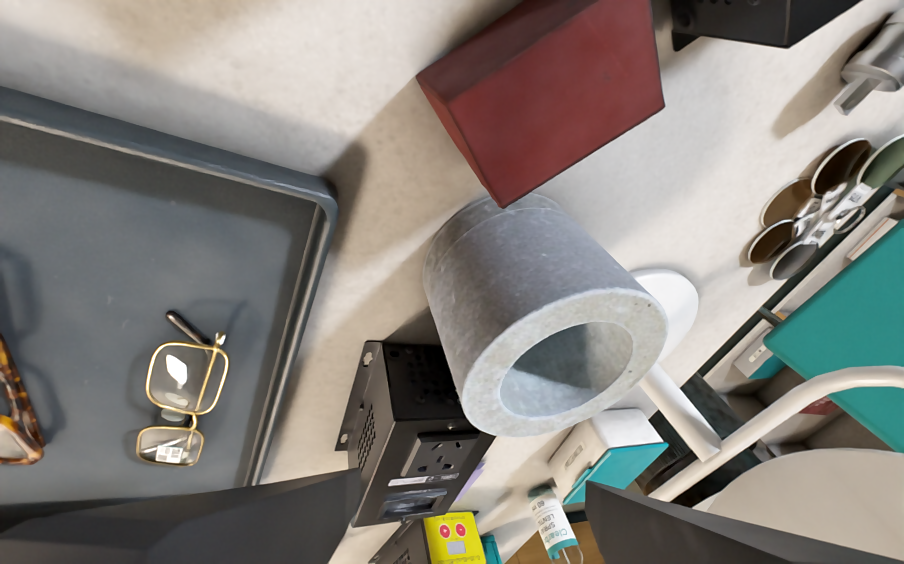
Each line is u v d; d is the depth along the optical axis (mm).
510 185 153
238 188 170
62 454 239
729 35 155
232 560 72
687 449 676
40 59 134
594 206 237
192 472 283
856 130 254
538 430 203
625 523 98
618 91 141
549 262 161
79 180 153
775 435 1756
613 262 172
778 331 674
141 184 159
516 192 156
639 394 406
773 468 227
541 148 147
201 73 147
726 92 212
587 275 153
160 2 133
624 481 421
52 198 154
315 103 164
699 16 163
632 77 139
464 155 181
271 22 144
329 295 226
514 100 133
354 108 169
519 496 495
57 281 174
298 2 142
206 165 148
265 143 168
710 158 237
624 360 188
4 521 255
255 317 214
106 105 146
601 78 136
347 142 177
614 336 193
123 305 190
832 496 201
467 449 245
